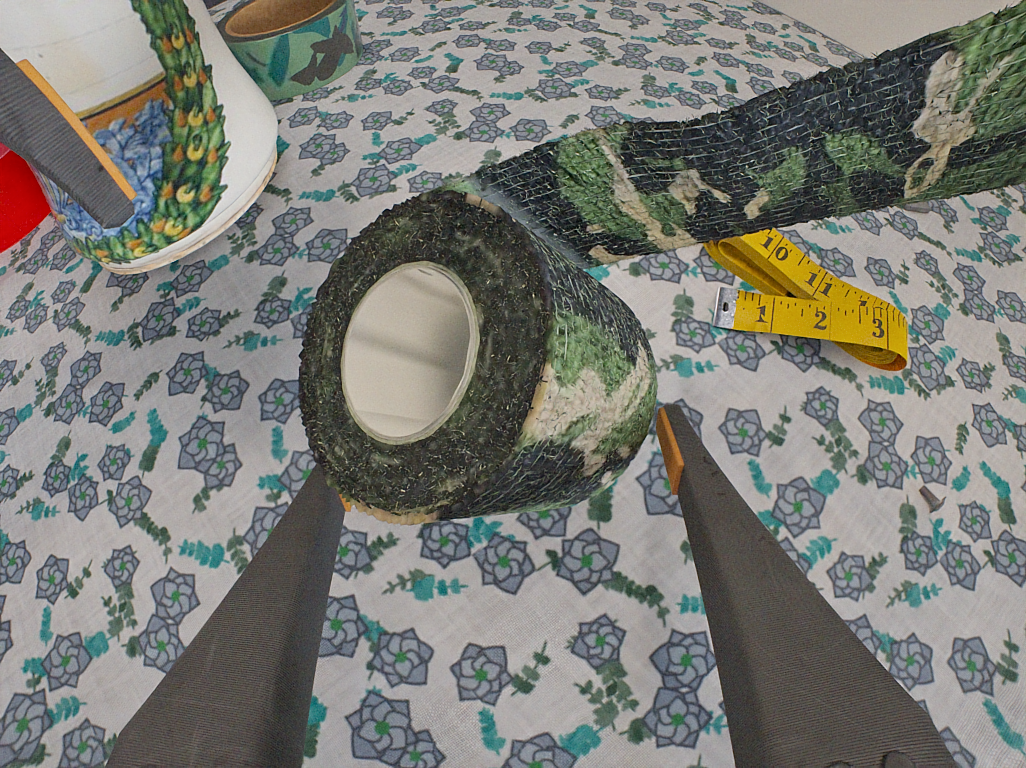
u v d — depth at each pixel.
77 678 0.160
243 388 0.218
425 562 0.183
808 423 0.202
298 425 0.209
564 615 0.173
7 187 0.255
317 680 0.164
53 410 0.216
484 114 0.299
